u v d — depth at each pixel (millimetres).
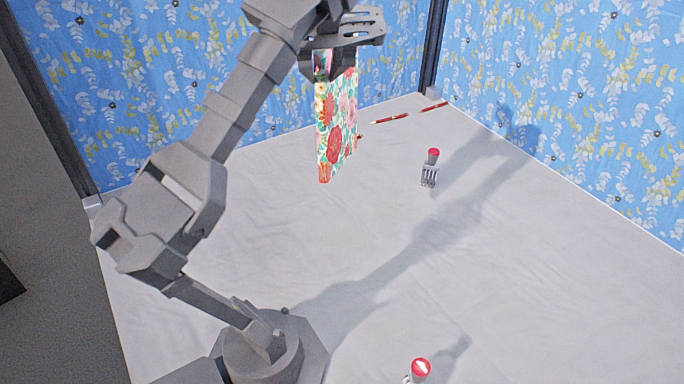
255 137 1213
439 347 767
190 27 941
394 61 1329
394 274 888
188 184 392
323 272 889
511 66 1147
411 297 846
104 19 842
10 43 756
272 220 1000
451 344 772
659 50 831
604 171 1024
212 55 1006
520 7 1060
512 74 1153
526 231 983
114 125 977
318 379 712
